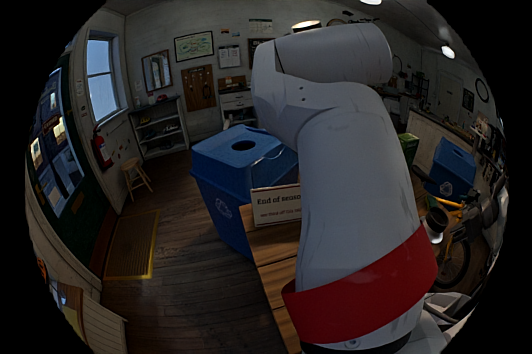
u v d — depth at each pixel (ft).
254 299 3.434
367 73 0.382
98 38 3.106
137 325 2.489
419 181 6.362
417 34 7.188
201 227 5.195
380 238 0.176
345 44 0.339
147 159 9.234
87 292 2.295
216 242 4.750
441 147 3.237
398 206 0.190
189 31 6.681
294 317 0.200
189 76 8.259
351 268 0.177
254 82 0.374
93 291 2.560
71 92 2.459
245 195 2.674
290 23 7.832
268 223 2.184
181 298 3.347
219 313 3.134
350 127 0.242
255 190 2.013
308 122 0.302
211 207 3.826
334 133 0.253
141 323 2.571
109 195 5.079
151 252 4.340
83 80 3.004
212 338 2.626
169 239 4.790
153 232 4.960
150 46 6.351
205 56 7.917
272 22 7.599
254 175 2.597
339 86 0.273
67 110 2.496
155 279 3.671
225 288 3.653
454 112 9.654
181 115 8.875
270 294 1.488
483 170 3.043
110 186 5.306
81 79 2.853
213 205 3.687
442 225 1.490
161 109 8.741
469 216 0.826
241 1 6.294
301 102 0.293
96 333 1.140
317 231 0.236
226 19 6.861
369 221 0.191
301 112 0.295
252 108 10.258
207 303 3.314
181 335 2.575
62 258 1.827
